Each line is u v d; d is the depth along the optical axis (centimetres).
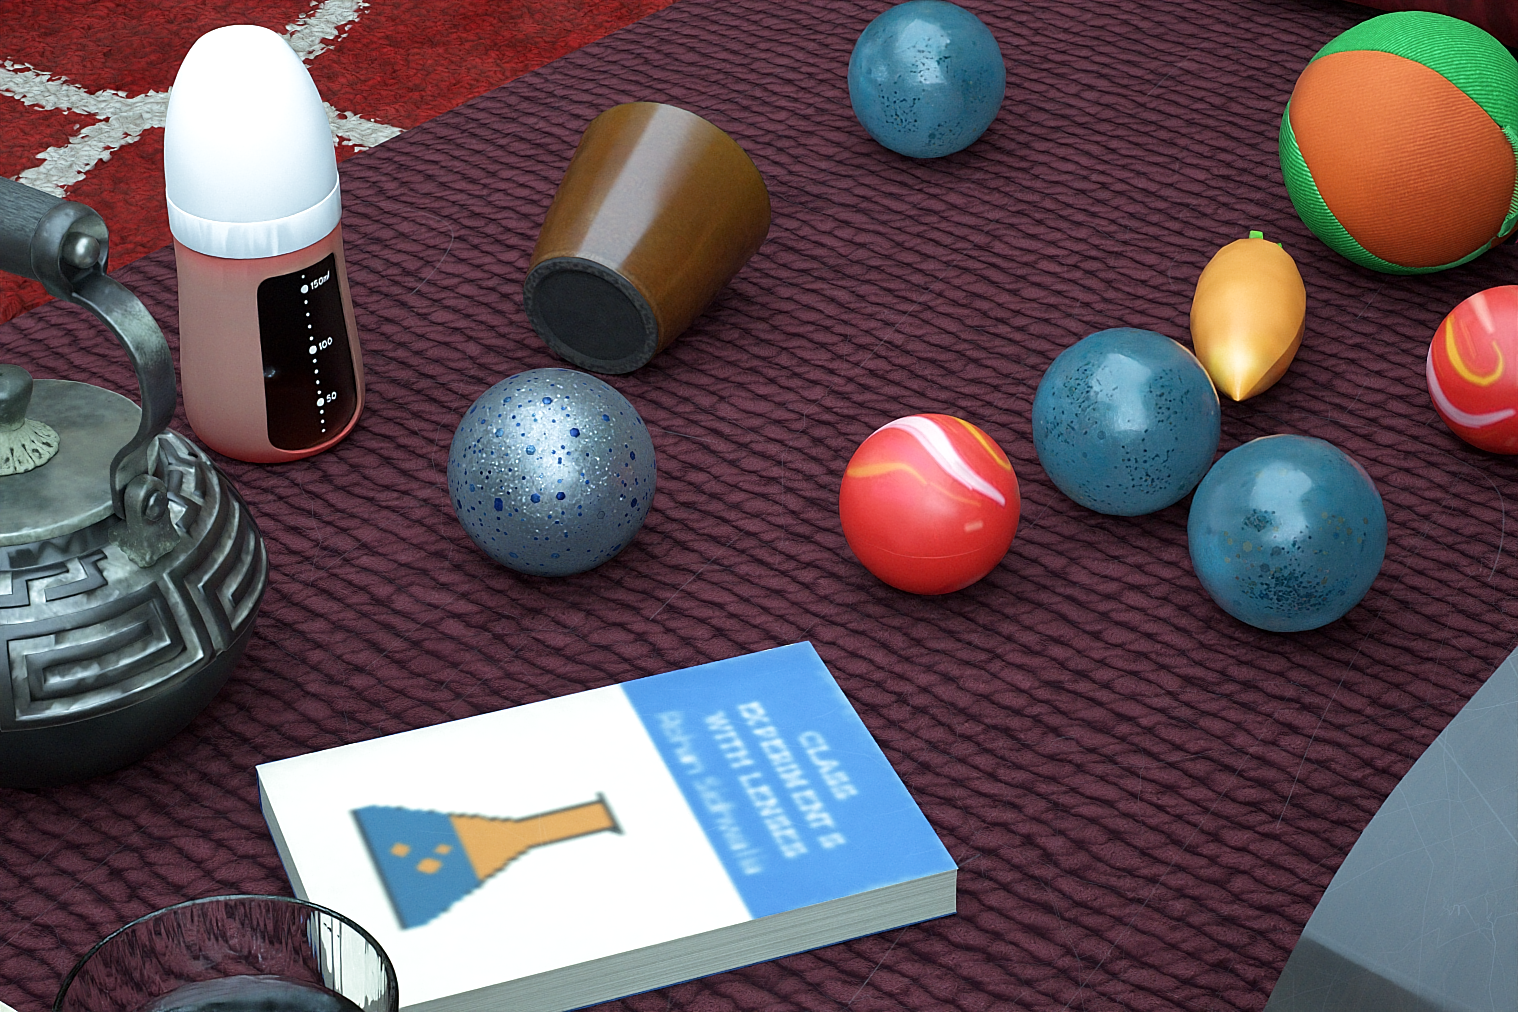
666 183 122.8
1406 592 112.4
